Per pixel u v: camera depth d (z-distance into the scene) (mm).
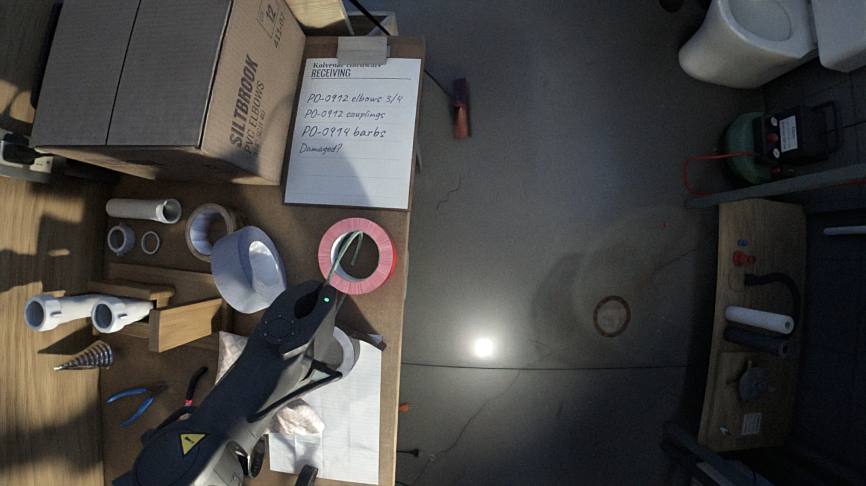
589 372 1360
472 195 1390
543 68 1411
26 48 368
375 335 528
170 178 498
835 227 1069
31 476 396
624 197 1388
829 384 1034
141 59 320
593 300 1372
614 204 1387
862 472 872
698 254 1378
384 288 531
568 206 1387
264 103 444
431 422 1355
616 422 1350
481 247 1382
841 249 1042
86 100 317
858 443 901
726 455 1310
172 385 525
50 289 438
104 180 509
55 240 444
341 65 541
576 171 1393
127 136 315
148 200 506
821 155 1008
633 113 1403
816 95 1139
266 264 506
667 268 1376
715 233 1381
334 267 418
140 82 319
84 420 490
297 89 544
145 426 521
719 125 1401
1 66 343
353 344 492
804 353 1154
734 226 1163
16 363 387
